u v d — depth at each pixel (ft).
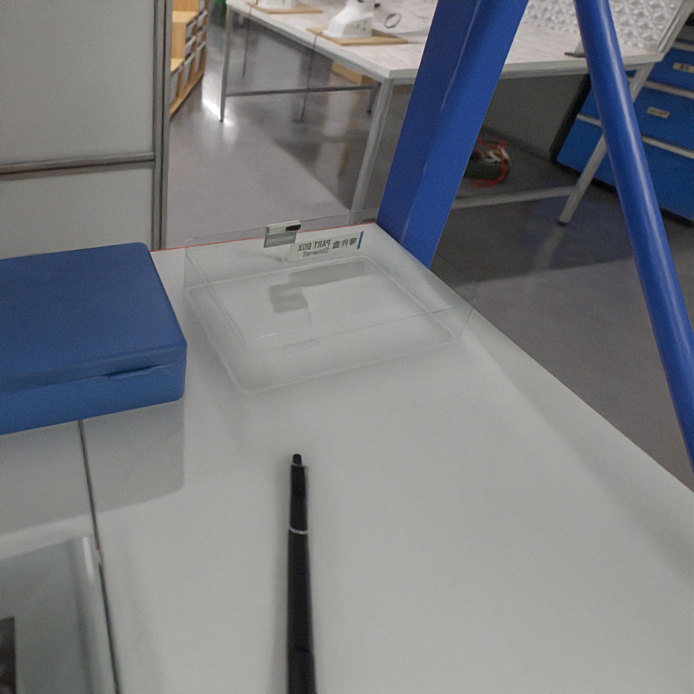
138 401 0.983
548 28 8.594
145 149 4.636
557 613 0.733
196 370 1.086
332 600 0.733
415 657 0.683
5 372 0.874
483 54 1.263
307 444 0.942
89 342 0.939
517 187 9.778
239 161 10.485
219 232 8.184
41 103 4.185
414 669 0.673
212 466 0.901
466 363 1.121
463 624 0.716
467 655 0.688
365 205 9.044
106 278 1.101
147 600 0.726
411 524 0.825
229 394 1.035
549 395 1.054
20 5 3.774
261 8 9.526
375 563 0.775
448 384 1.070
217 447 0.932
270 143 11.327
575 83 10.036
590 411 1.024
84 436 0.948
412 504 0.852
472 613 0.727
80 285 1.079
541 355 6.066
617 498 0.877
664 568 0.790
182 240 7.964
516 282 7.252
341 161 10.606
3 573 0.751
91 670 0.607
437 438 0.960
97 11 3.930
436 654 0.687
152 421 0.976
